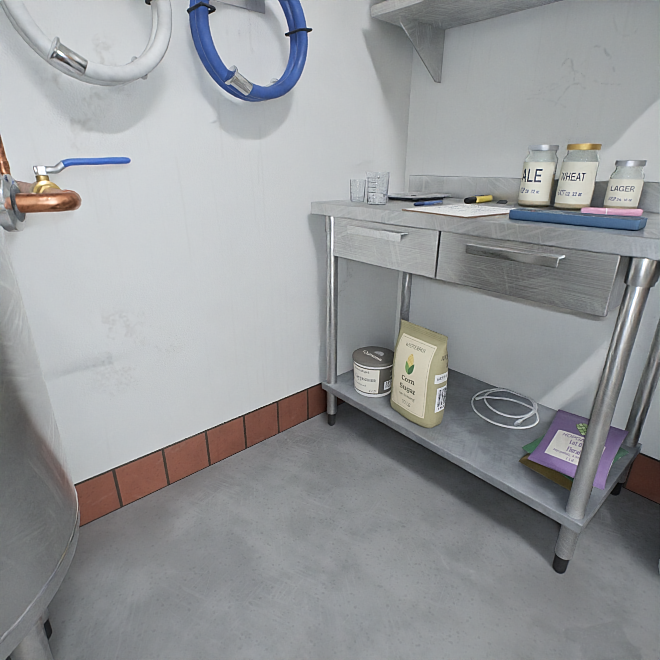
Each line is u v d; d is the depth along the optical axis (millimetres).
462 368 1839
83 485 1260
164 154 1157
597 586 1118
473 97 1519
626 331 885
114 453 1302
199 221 1275
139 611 1050
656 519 1330
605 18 1191
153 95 1100
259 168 1356
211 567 1165
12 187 509
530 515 1342
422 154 1729
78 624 1020
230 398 1535
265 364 1599
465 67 1514
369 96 1569
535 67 1350
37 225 1014
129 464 1339
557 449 1203
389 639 991
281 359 1644
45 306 1072
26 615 547
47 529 585
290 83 1216
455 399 1610
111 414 1262
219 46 1173
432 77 1561
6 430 509
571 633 1006
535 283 990
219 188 1287
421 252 1208
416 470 1536
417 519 1325
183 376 1385
